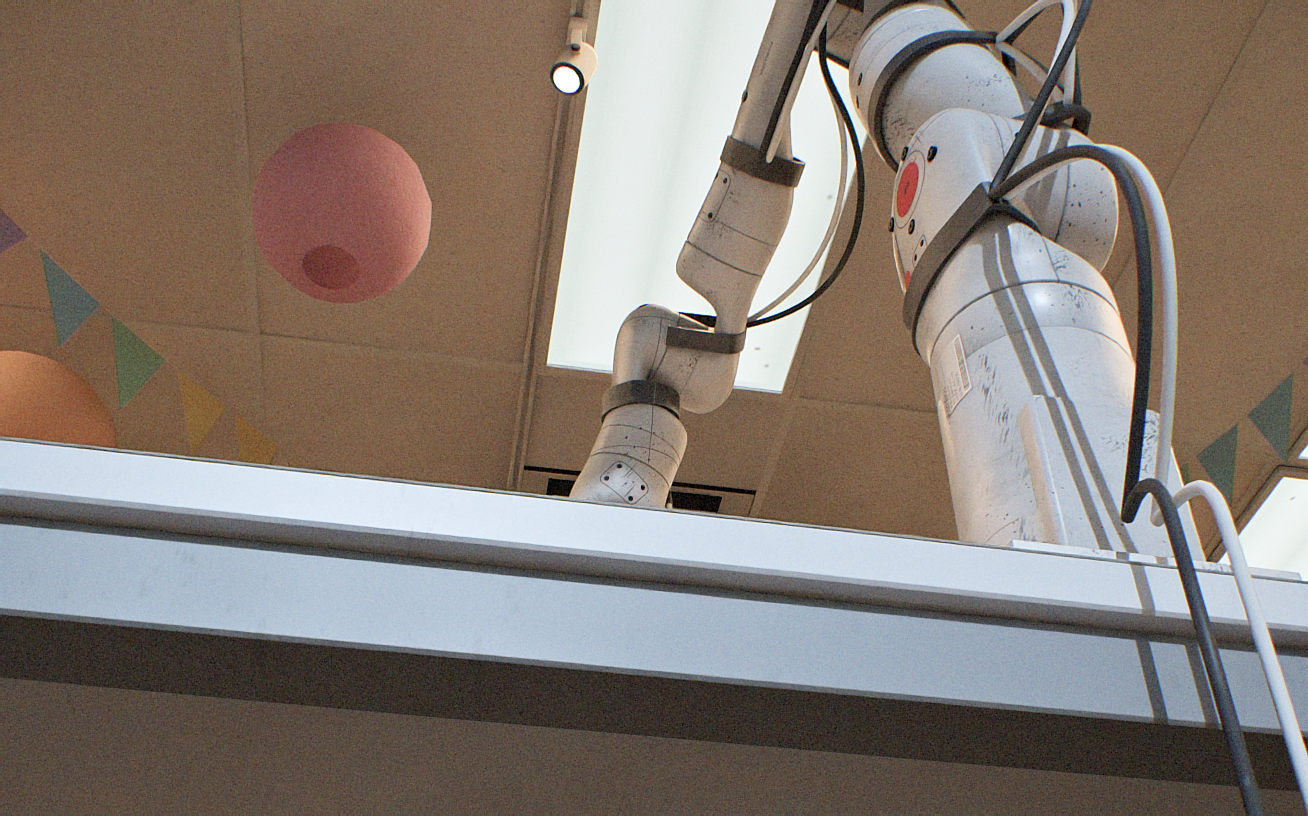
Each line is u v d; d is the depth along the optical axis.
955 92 0.838
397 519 0.465
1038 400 0.595
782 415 3.339
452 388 3.274
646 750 0.572
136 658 0.450
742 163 1.099
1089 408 0.598
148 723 0.554
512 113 2.691
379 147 2.335
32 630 0.437
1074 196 0.712
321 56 2.588
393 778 0.589
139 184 2.809
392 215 2.327
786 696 0.469
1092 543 0.551
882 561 0.491
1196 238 2.934
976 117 0.716
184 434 3.385
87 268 2.978
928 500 3.596
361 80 2.630
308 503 0.462
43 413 2.673
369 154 2.311
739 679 0.463
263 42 2.563
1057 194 0.710
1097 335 0.631
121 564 0.447
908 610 0.493
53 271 2.626
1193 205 2.867
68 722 0.553
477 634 0.456
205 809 0.609
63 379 2.752
